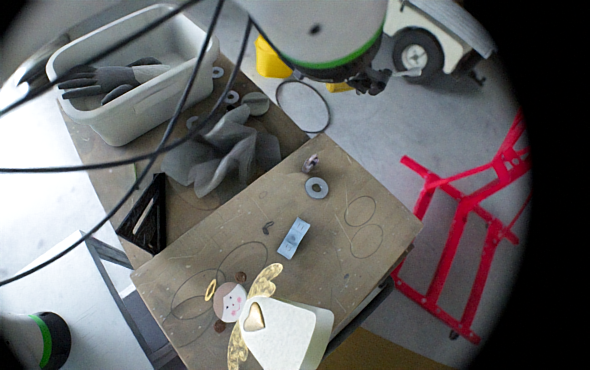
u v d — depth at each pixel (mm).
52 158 1751
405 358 886
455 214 1530
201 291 383
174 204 515
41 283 602
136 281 386
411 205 1650
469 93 2167
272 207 444
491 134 1958
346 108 2003
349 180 471
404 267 1472
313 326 256
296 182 467
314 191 456
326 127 1897
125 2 2672
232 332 338
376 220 438
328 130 1902
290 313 285
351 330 469
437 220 1606
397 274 1329
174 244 413
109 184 531
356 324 474
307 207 446
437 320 1334
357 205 449
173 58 699
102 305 589
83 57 567
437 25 1682
